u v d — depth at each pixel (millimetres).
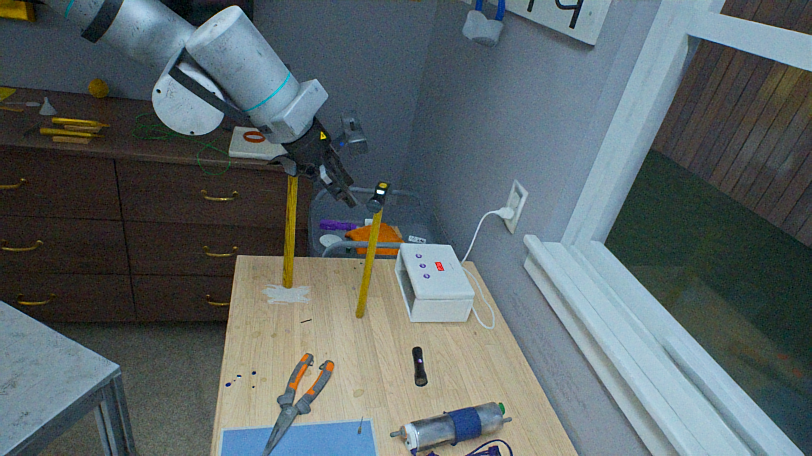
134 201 1468
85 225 1475
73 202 1427
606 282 907
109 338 1797
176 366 1751
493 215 1263
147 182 1445
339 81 1879
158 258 1595
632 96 849
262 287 1085
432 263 1142
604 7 848
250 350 923
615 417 791
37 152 1316
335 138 806
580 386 884
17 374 775
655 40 801
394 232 1558
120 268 1584
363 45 1824
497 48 1283
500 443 853
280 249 1684
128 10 685
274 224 1623
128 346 1783
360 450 787
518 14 1141
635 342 794
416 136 1979
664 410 673
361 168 2110
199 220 1553
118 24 686
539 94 1068
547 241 1035
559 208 991
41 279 1541
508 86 1212
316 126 776
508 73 1215
